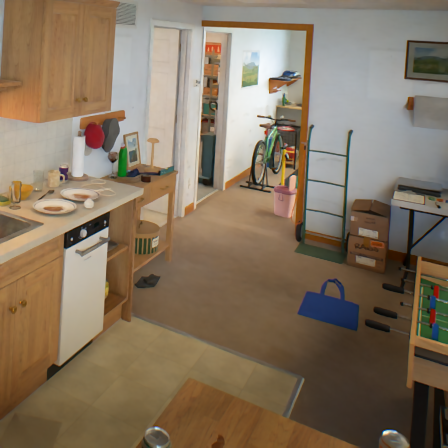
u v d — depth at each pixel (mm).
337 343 3520
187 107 5766
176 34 5808
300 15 5451
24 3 3143
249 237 5315
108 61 3684
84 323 3111
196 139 6052
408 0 4038
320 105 5336
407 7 4695
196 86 5897
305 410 2857
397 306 4077
